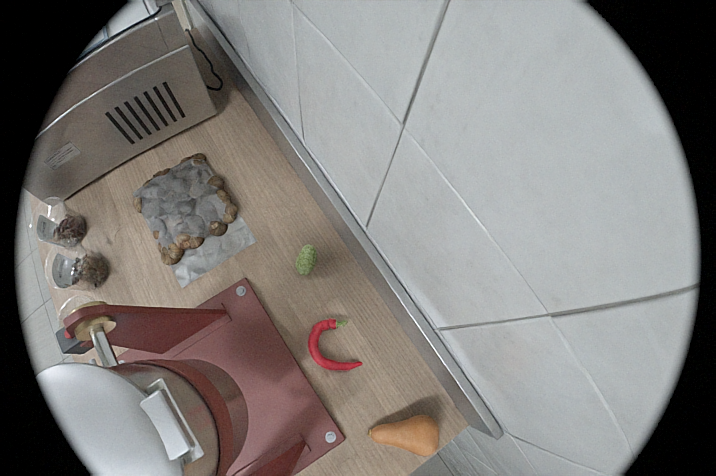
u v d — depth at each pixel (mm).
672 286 127
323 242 608
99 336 264
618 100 110
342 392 535
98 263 540
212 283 563
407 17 185
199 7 634
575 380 235
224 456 246
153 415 172
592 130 129
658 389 158
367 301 584
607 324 179
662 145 102
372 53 238
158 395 176
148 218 570
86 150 508
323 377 538
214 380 304
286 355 533
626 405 192
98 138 507
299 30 318
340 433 506
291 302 569
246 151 647
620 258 149
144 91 494
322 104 381
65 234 544
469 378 464
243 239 593
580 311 199
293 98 461
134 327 338
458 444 845
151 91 504
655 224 123
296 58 372
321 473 493
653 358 155
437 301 411
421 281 421
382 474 502
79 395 167
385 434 491
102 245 558
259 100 573
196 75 535
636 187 123
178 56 480
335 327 543
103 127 496
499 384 376
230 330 534
